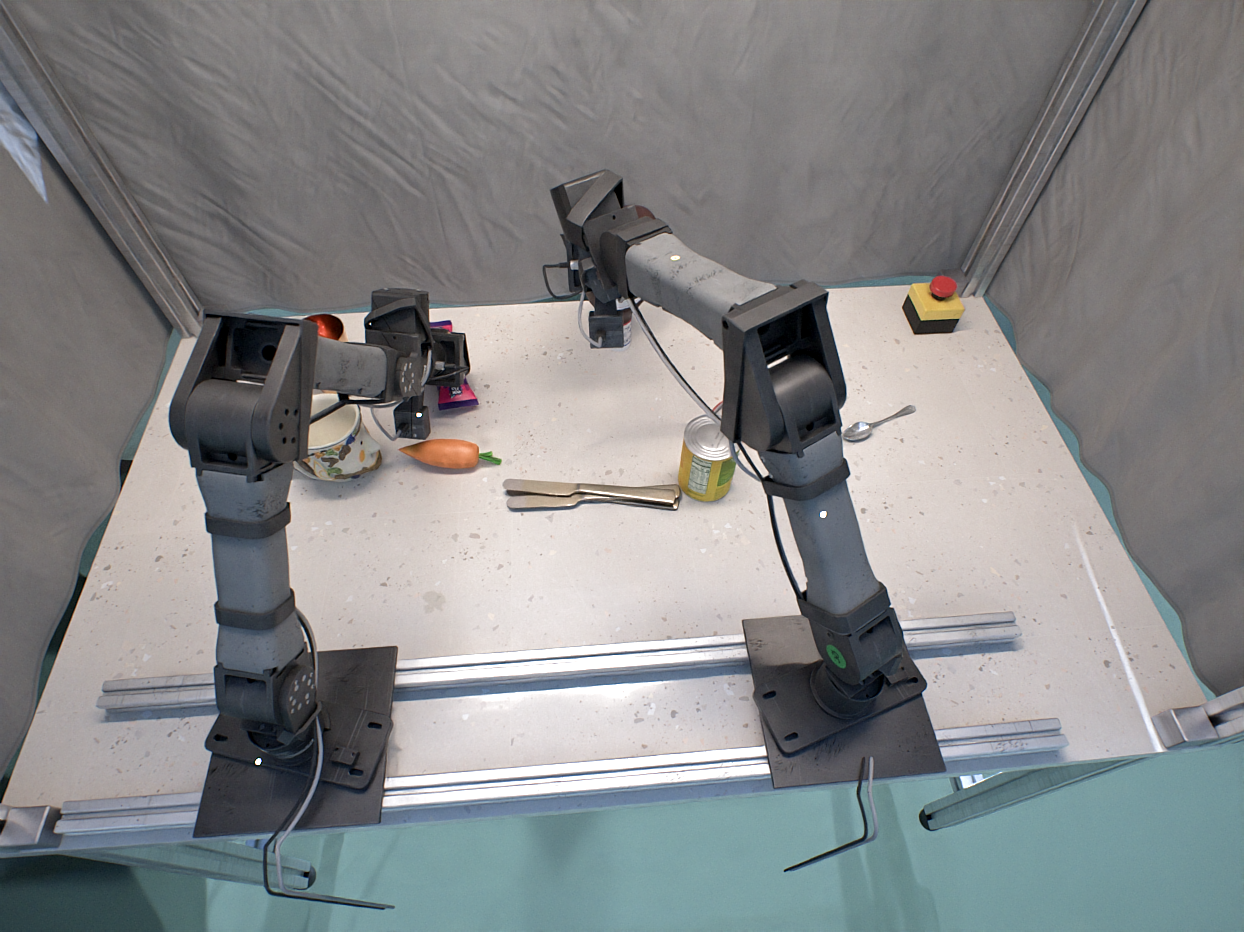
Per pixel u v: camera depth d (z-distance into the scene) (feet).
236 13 2.612
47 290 2.789
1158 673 2.674
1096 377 3.151
